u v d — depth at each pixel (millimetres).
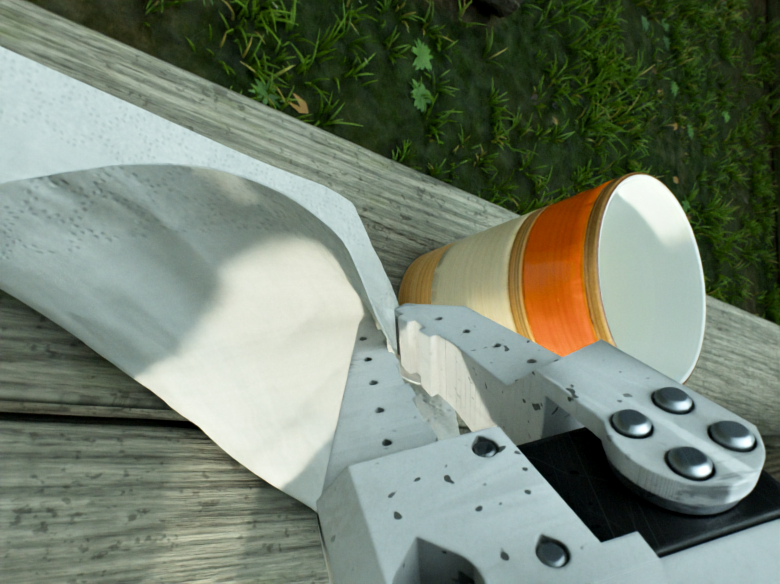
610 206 223
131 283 145
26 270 140
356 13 1247
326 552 90
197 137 210
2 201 124
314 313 158
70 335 178
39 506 169
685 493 80
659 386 97
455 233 294
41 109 178
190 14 1002
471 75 1474
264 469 196
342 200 244
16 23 178
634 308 238
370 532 80
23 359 170
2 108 172
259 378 174
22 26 179
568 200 203
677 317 225
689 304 223
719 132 2501
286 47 1122
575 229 185
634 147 1994
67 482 174
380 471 89
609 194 184
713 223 2297
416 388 180
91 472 178
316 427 187
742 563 78
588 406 94
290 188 230
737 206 2549
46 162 178
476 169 1450
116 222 130
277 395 179
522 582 72
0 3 176
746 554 79
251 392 177
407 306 154
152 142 199
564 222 191
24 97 176
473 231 303
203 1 1019
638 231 229
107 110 191
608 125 1858
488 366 122
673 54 2275
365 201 258
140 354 164
